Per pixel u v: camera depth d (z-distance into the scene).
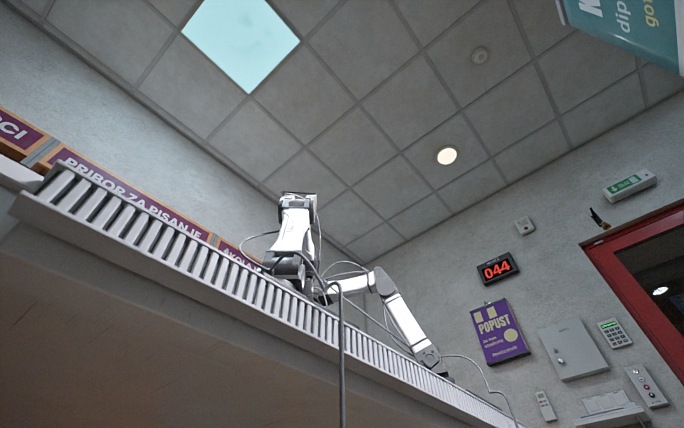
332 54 2.308
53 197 0.246
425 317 2.963
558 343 2.114
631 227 2.330
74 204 0.255
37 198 0.234
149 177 2.216
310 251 0.975
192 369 0.497
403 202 3.274
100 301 0.283
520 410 2.109
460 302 2.817
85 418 0.628
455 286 2.937
